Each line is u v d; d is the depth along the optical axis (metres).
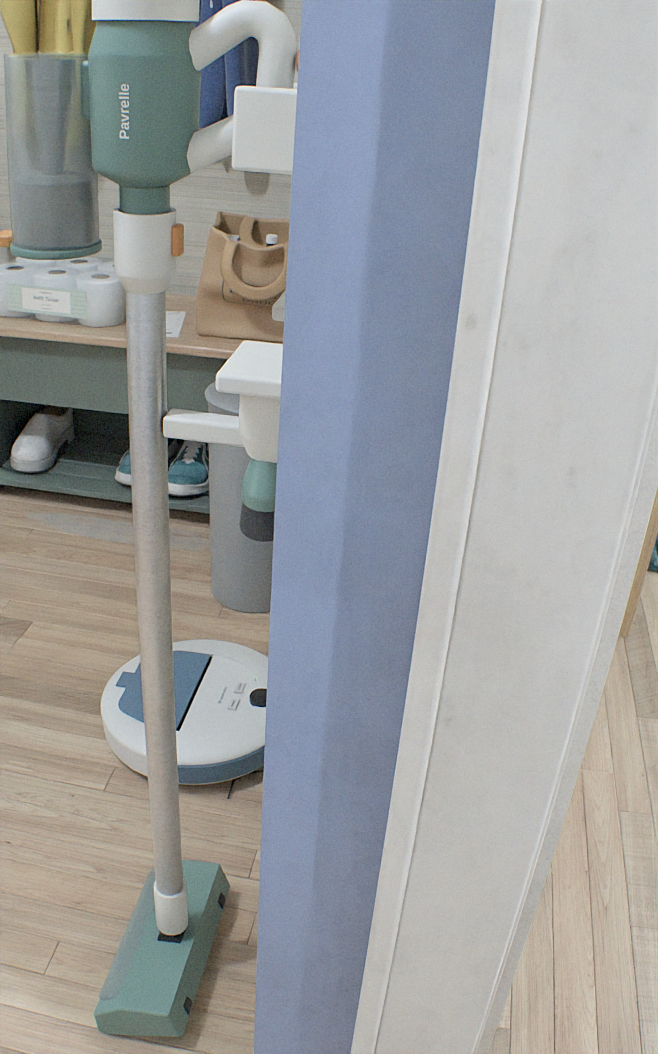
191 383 2.036
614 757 1.609
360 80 0.429
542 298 0.449
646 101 0.397
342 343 0.494
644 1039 1.123
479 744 0.585
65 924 1.230
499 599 0.532
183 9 0.632
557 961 1.231
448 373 0.492
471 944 0.679
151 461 0.817
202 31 0.644
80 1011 1.113
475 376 0.463
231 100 1.969
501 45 0.388
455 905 0.660
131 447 0.818
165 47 0.635
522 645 0.545
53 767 1.495
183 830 1.403
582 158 0.414
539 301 0.450
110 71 0.639
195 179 2.186
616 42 0.387
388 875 0.641
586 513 0.499
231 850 1.376
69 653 1.763
